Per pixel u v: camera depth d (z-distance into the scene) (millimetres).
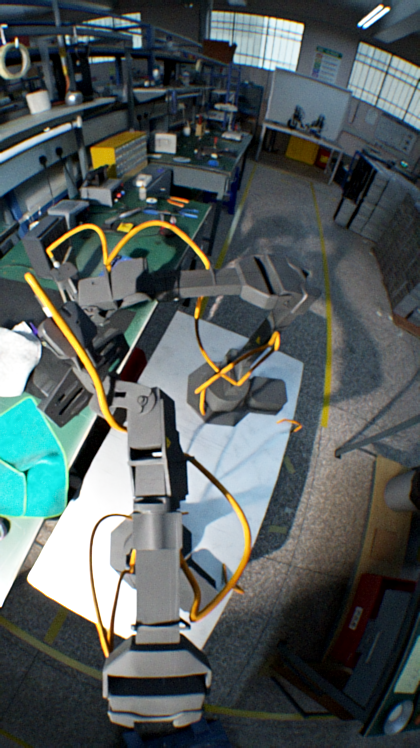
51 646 907
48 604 1012
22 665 843
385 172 1600
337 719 484
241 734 575
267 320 459
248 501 605
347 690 333
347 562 981
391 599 447
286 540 1089
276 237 2165
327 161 3269
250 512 592
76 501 629
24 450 616
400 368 1471
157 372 781
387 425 1294
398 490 864
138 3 1692
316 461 1253
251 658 824
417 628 285
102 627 213
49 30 271
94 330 261
